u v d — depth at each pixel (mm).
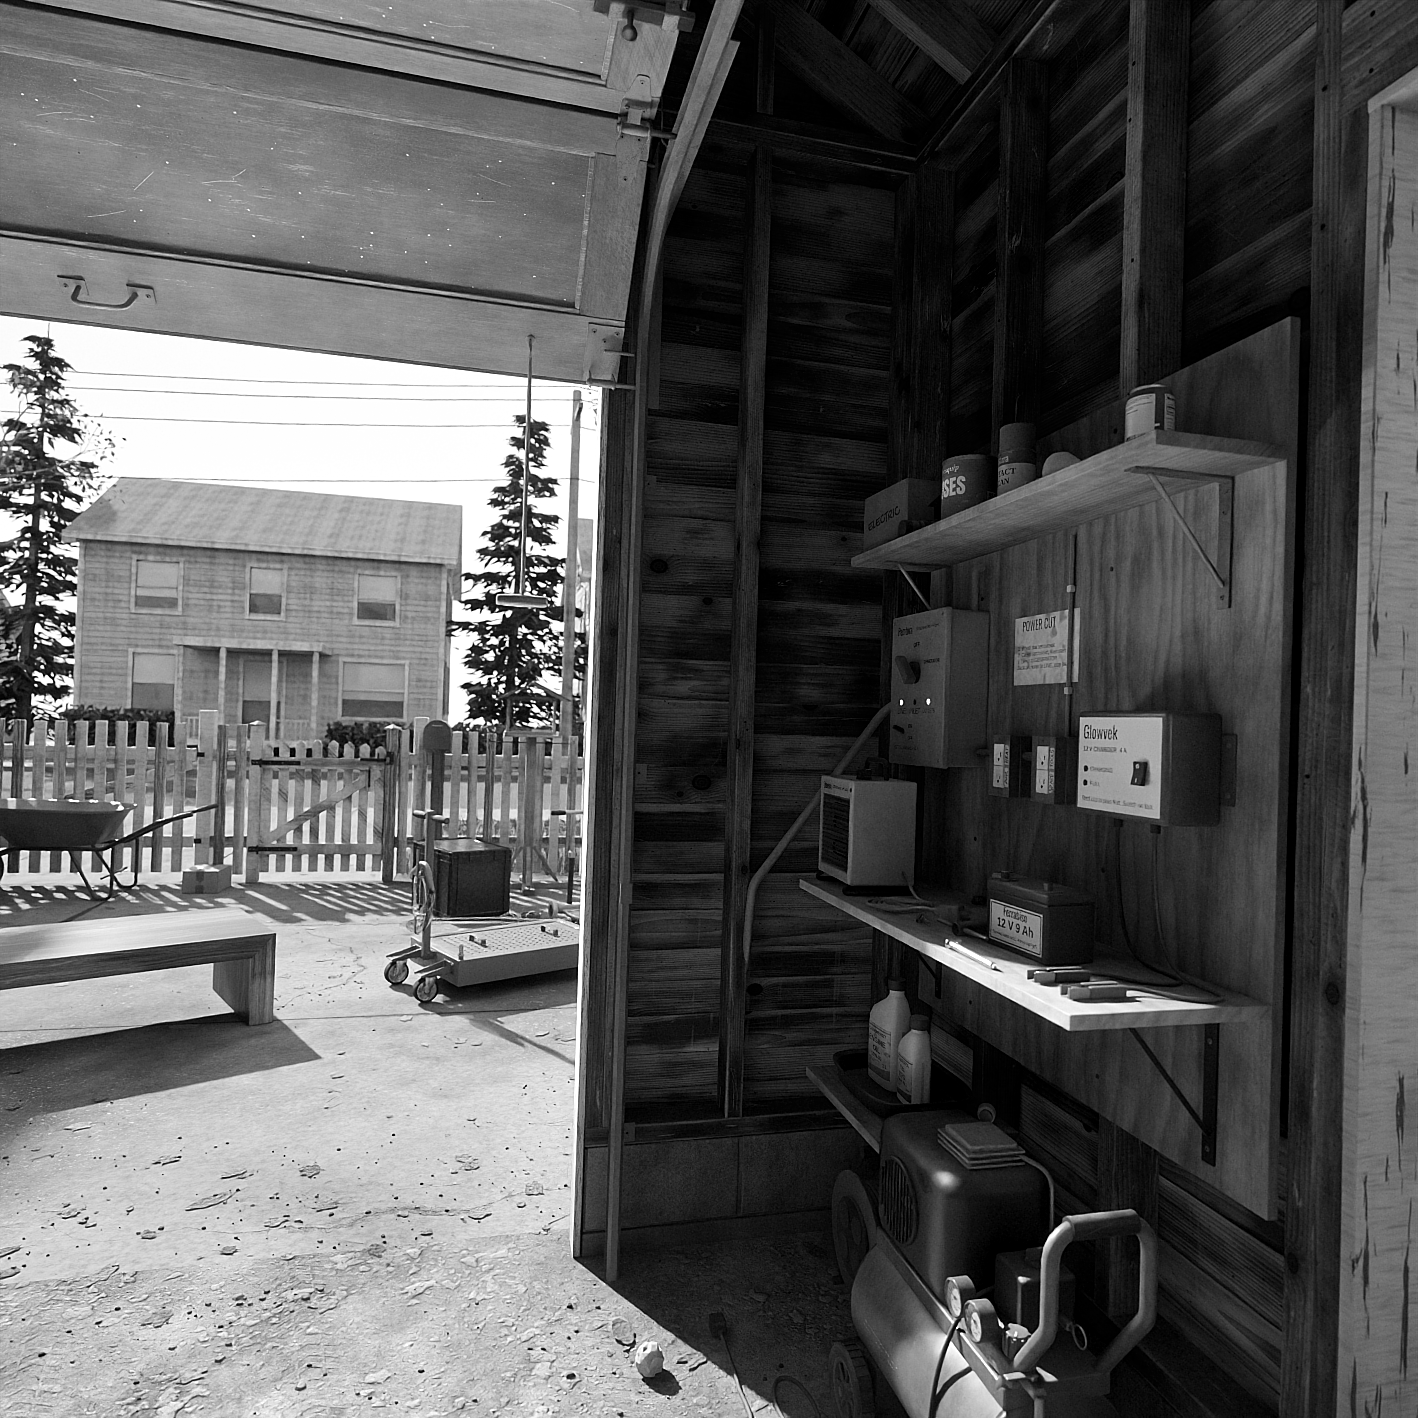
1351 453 1142
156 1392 1677
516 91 1672
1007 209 1929
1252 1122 1228
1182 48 1552
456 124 1705
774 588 2361
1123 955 1450
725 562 2327
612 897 2164
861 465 2420
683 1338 1874
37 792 6345
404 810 6917
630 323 2178
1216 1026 1288
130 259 1797
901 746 2046
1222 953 1287
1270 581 1230
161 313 1878
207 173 1720
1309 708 1189
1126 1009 1163
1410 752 1120
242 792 6652
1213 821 1290
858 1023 2412
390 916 5673
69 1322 1858
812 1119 2280
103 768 6441
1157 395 1314
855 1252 1933
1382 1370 1107
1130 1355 1461
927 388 2312
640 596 2060
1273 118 1387
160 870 6525
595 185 1813
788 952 2366
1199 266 1528
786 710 2365
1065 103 1905
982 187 2217
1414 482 1122
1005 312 1927
